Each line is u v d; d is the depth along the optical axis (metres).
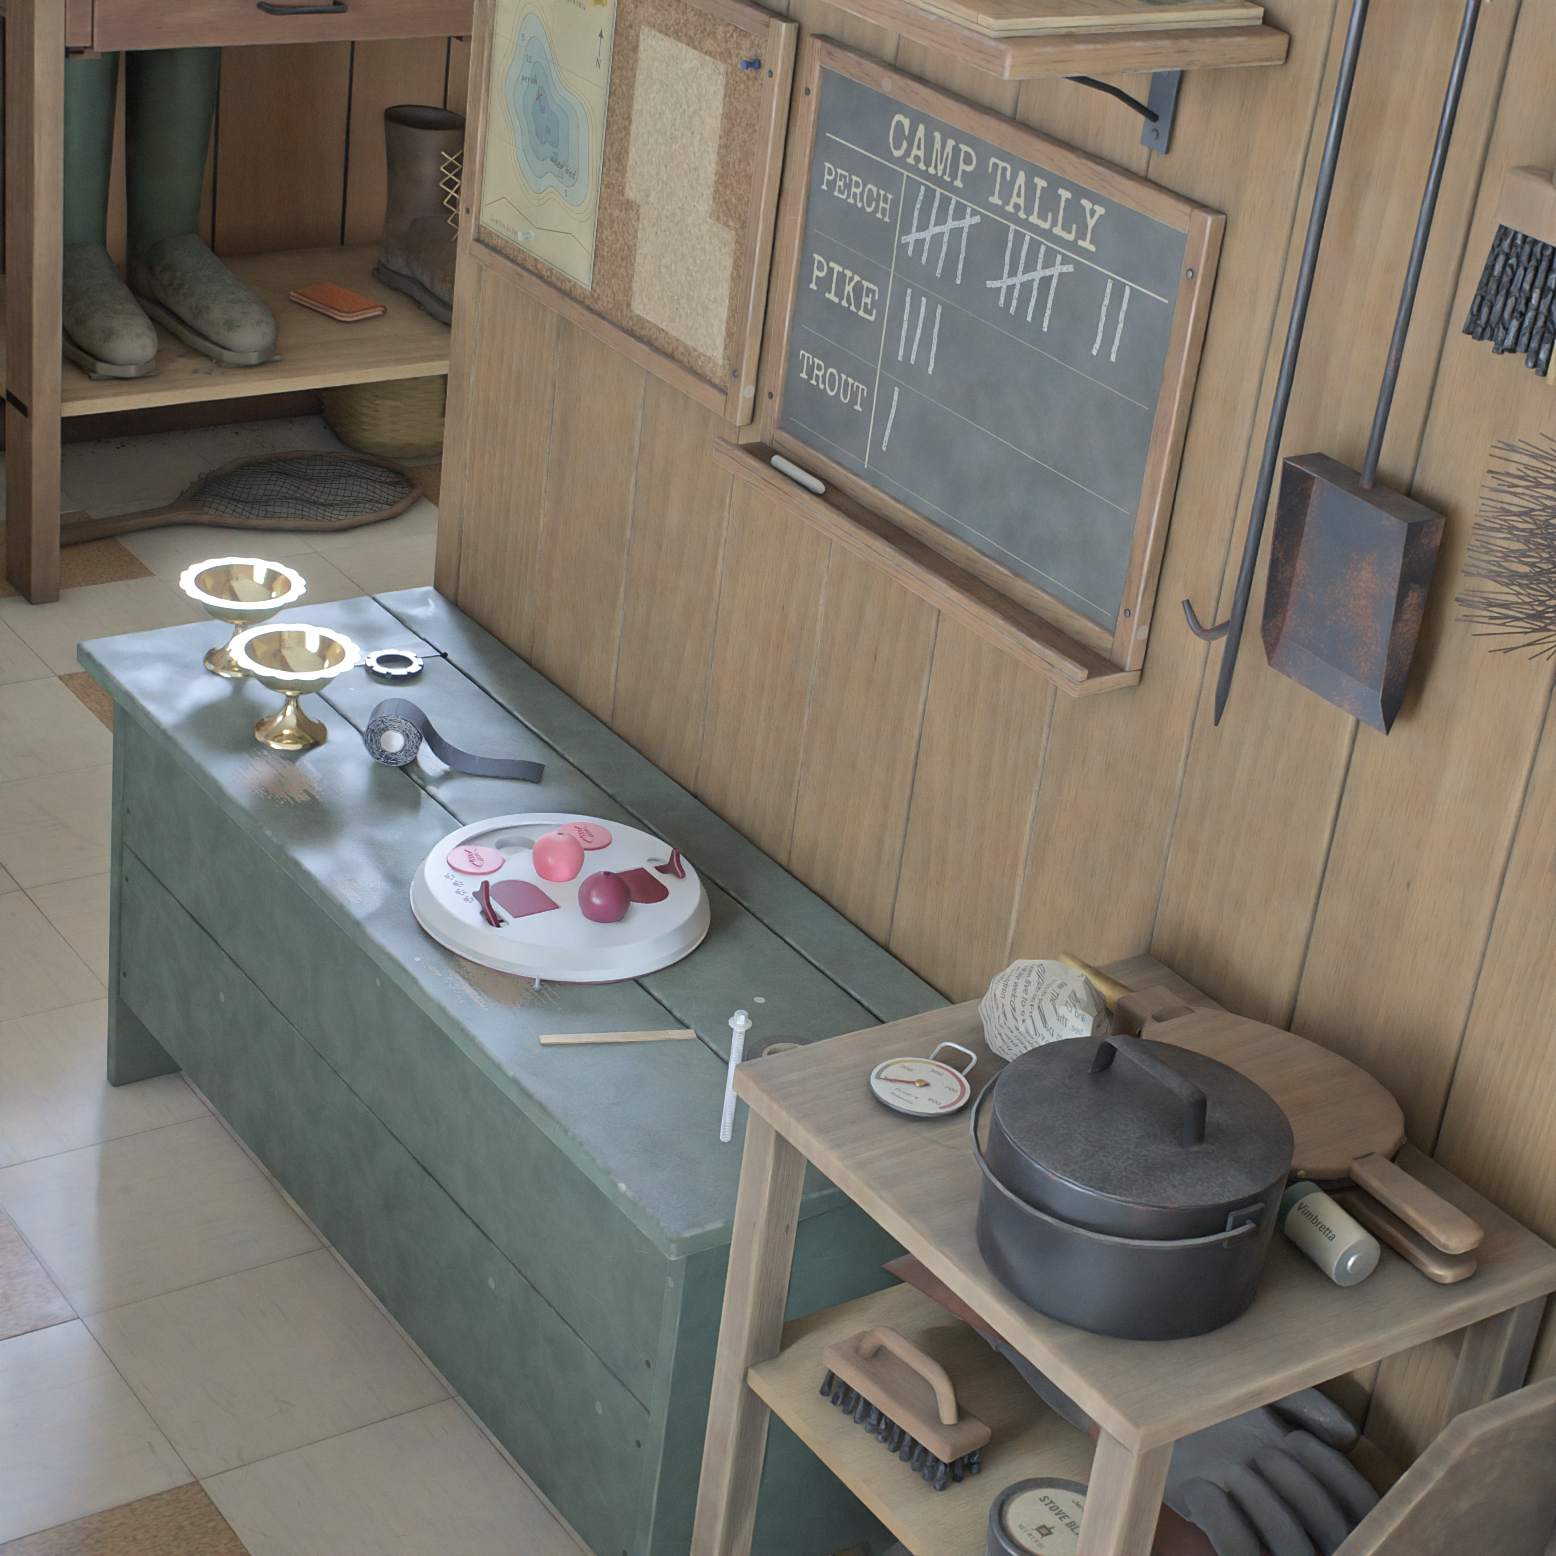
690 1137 2.072
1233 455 1.929
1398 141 1.768
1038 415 2.064
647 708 2.572
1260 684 1.944
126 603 3.793
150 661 2.631
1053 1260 1.663
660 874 2.345
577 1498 2.209
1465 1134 1.862
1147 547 1.986
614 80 2.427
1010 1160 1.670
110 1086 2.841
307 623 2.737
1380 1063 1.914
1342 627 1.836
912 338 2.164
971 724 2.203
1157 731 2.035
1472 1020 1.841
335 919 2.309
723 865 2.422
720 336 2.365
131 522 3.977
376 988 2.340
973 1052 1.898
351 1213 2.451
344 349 3.951
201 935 2.609
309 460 4.286
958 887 2.250
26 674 3.585
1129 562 2.003
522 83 2.541
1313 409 1.863
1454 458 1.776
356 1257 2.458
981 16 1.723
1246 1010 2.009
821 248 2.235
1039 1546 1.776
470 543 2.776
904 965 2.325
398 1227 2.382
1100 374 2.004
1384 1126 1.836
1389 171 1.778
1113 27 1.767
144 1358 2.496
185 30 3.538
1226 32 1.803
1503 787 1.789
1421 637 1.822
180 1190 2.708
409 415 4.281
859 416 2.233
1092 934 2.129
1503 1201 1.846
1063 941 2.158
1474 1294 1.753
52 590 3.761
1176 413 1.944
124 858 2.726
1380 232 1.792
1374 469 1.776
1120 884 2.095
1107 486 2.018
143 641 2.665
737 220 2.319
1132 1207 1.628
